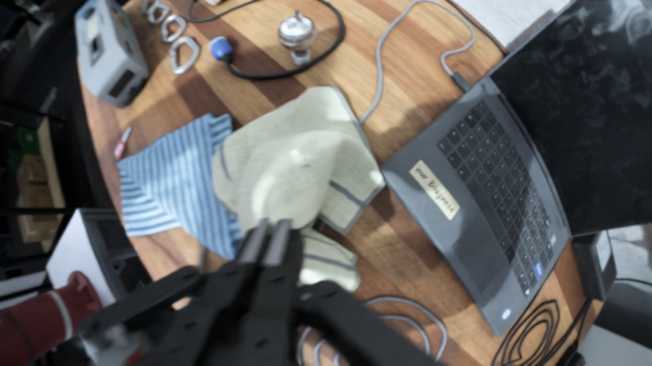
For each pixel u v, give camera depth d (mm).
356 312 59
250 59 244
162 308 52
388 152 238
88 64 149
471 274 213
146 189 205
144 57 242
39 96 1049
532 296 212
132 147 228
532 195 224
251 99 239
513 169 225
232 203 219
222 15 252
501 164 225
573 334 221
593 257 188
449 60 254
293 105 221
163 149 218
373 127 240
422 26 259
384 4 261
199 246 222
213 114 236
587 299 227
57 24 1160
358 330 53
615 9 61
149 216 218
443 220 218
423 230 225
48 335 145
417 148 223
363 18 255
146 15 253
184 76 240
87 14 151
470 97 232
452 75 239
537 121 203
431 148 224
